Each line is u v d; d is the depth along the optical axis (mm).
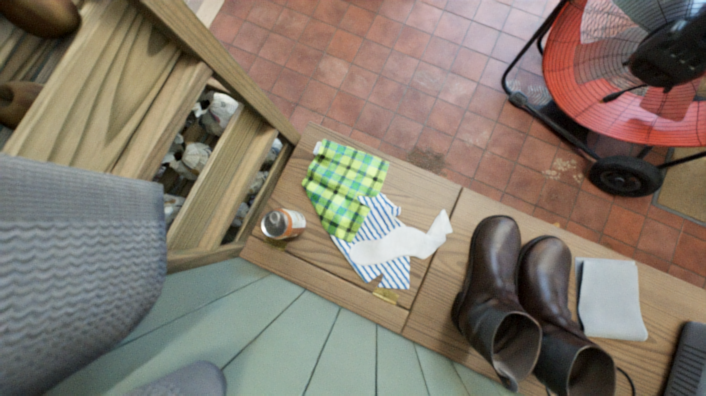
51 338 104
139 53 252
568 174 1033
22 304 95
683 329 513
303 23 1154
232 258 557
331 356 357
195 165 421
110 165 271
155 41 261
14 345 92
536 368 410
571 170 1035
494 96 1085
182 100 289
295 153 595
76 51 212
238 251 569
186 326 290
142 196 156
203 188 420
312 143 597
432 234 547
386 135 1074
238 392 237
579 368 406
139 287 145
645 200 1011
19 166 103
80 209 121
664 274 539
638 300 529
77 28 286
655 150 1037
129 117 269
